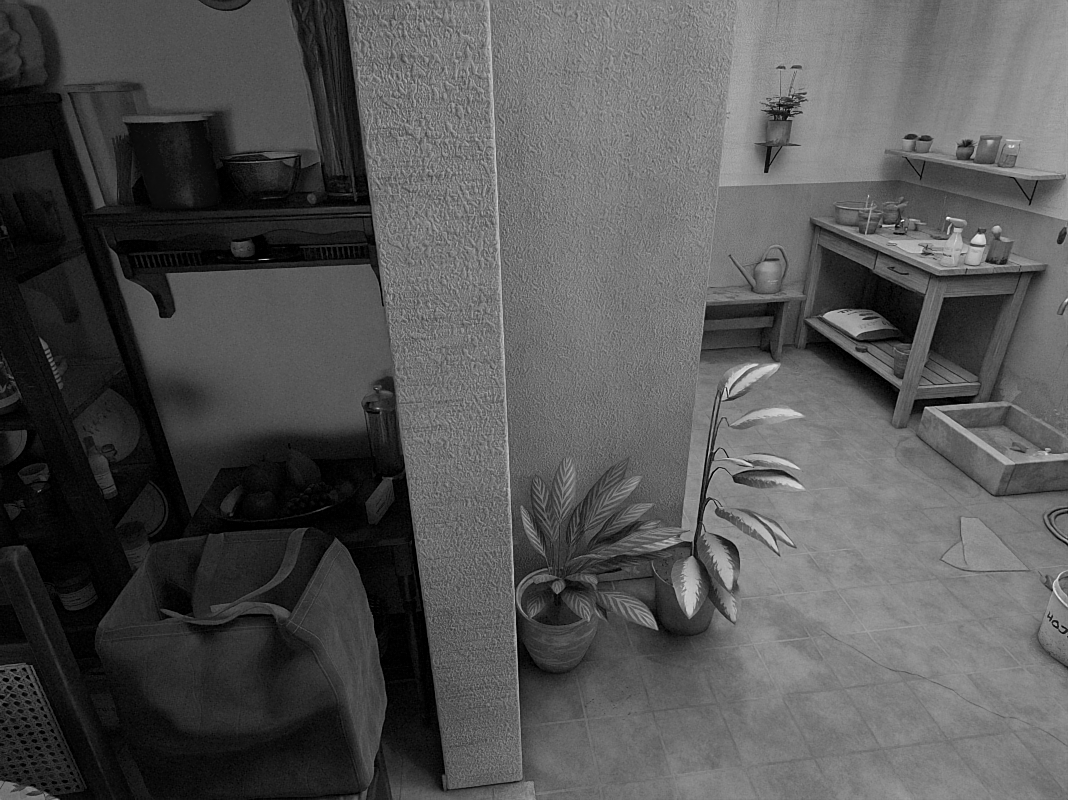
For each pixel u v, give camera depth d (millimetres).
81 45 1333
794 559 2488
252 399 1734
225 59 1375
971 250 2973
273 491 1601
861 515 2726
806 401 3660
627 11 1556
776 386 3837
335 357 1709
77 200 1407
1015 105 3127
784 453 3171
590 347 1950
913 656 2072
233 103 1414
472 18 914
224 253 1477
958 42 3451
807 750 1793
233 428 1766
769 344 4253
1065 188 2898
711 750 1797
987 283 3049
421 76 939
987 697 1934
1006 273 3037
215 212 1325
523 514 2027
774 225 4024
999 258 2988
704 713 1900
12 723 1049
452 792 1703
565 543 2285
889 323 3896
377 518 1555
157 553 1244
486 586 1399
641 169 1729
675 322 1946
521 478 2136
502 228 1756
